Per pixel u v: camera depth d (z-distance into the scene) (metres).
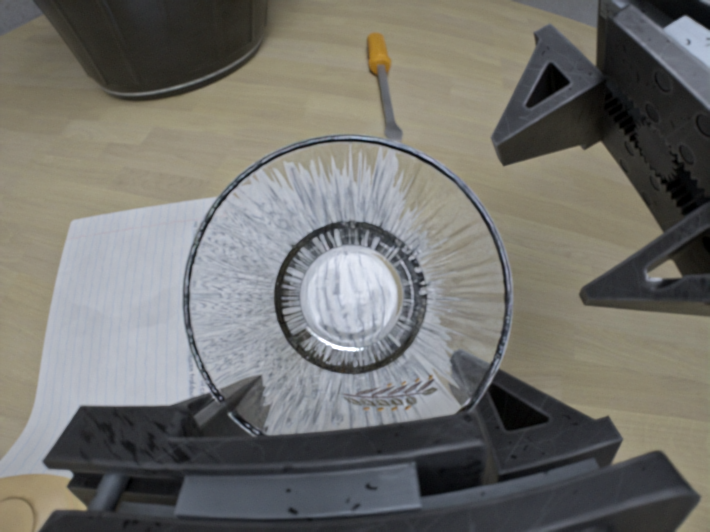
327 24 0.470
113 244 0.270
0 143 0.333
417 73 0.411
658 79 0.076
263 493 0.054
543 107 0.110
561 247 0.293
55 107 0.367
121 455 0.059
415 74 0.410
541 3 1.153
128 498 0.063
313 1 0.516
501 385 0.097
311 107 0.365
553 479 0.053
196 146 0.330
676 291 0.075
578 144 0.133
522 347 0.247
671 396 0.228
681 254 0.090
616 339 0.252
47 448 0.177
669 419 0.219
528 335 0.252
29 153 0.325
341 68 0.407
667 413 0.221
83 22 0.263
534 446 0.077
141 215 0.286
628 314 0.263
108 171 0.312
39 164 0.316
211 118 0.352
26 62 0.428
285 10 0.495
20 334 0.225
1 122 0.353
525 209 0.311
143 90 0.349
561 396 0.229
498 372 0.102
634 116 0.113
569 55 0.107
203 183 0.307
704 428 0.215
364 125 0.354
